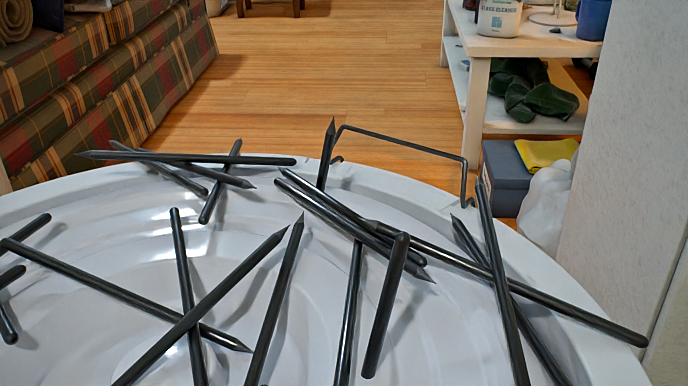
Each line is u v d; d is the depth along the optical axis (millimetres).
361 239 354
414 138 1764
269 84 2196
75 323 336
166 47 1971
